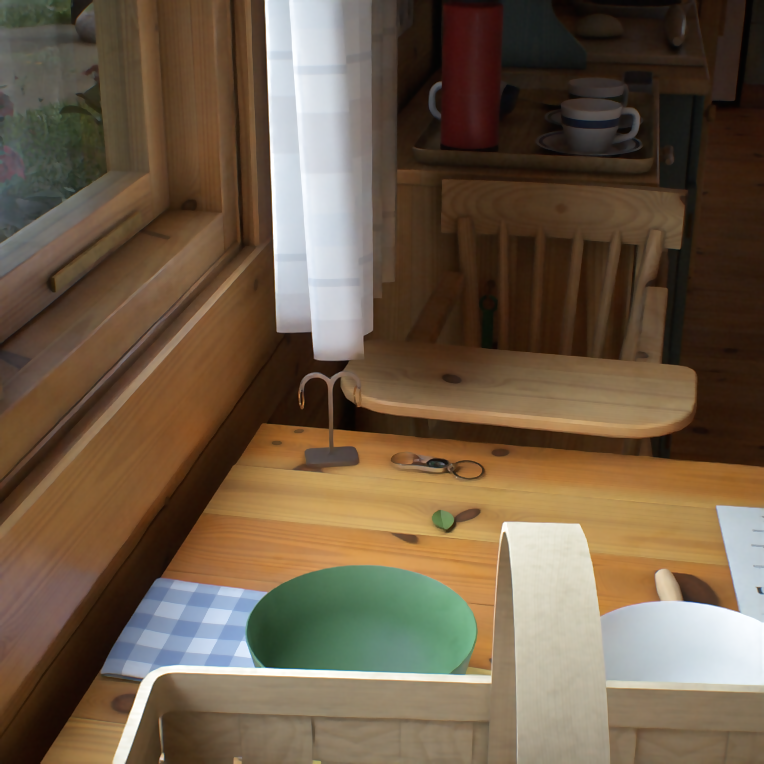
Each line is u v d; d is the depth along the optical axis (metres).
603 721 0.433
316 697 0.662
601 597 0.998
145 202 1.151
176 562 1.045
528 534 0.515
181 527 1.162
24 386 0.843
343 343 1.078
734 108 6.111
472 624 0.849
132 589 1.051
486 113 1.674
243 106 1.216
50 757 0.830
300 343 1.546
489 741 0.662
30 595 0.815
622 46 2.430
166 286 1.074
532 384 1.282
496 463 1.203
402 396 1.255
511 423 1.222
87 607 0.961
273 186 1.096
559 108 1.978
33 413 0.845
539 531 0.521
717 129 5.711
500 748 0.664
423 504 1.132
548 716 0.435
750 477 1.178
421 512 1.119
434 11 2.344
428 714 0.663
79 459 0.874
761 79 5.996
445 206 1.641
